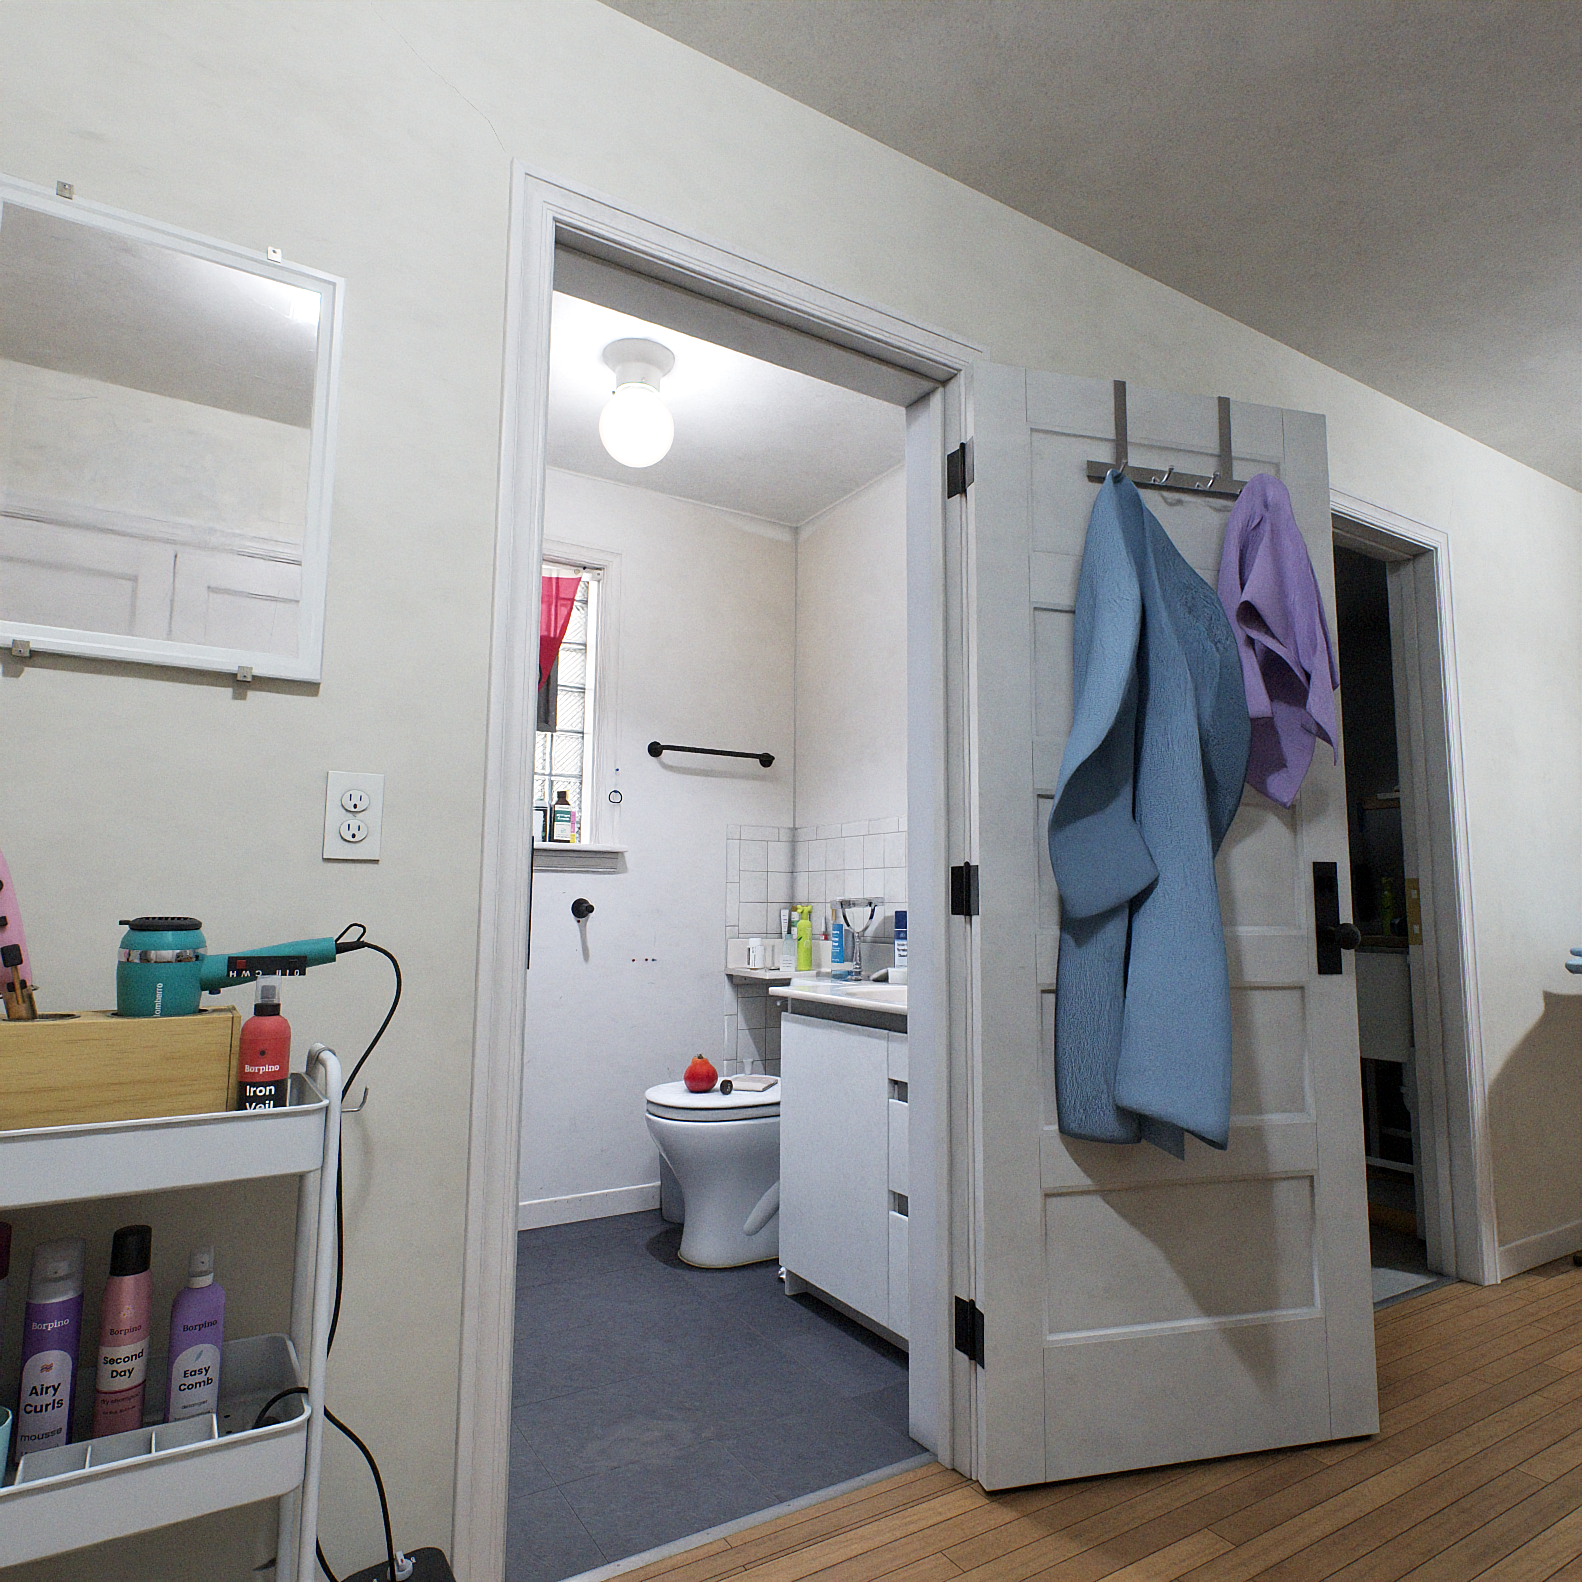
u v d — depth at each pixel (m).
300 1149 1.024
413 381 1.421
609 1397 2.035
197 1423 1.057
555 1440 1.869
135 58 1.274
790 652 3.794
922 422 2.065
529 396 1.499
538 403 1.508
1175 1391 1.802
